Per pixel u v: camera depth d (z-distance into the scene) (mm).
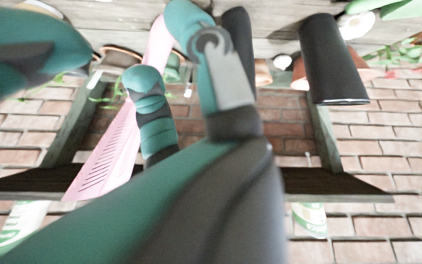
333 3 213
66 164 418
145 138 77
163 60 224
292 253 386
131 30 303
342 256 389
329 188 328
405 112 589
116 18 265
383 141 528
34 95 530
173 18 56
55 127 494
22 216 290
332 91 178
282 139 517
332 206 437
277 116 545
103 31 311
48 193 279
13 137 468
